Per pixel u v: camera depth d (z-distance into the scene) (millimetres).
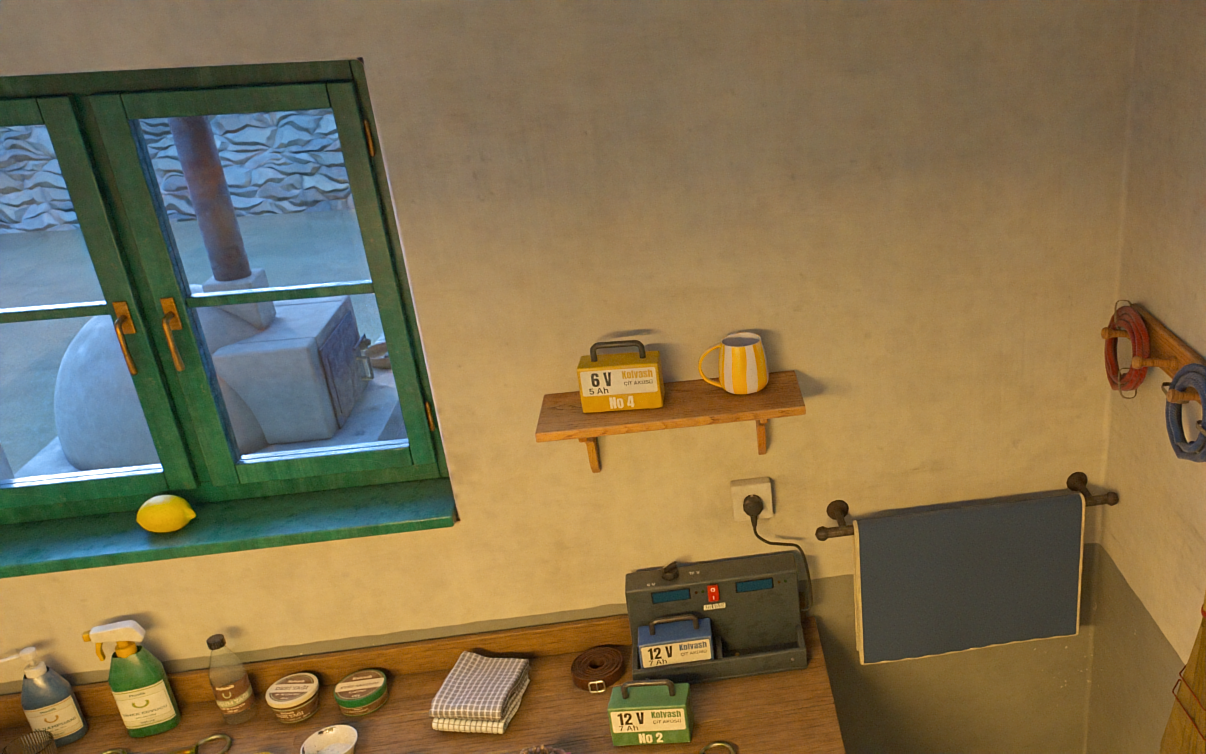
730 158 2008
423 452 2253
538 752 1953
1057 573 2396
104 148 1937
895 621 2364
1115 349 2196
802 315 2161
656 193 2009
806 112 2000
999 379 2303
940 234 2147
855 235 2114
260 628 2225
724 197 2035
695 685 2237
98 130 1923
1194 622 2059
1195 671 1912
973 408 2320
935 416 2311
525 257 2014
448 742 2104
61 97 1872
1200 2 1801
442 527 2172
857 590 2320
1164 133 1980
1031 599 2412
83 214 1952
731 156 2007
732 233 2066
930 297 2198
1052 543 2361
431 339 2044
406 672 2291
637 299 2086
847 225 2103
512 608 2312
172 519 2106
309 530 2128
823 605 2455
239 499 2249
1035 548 2359
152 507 2099
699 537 2325
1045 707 2702
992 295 2221
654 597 2238
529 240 2003
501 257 2007
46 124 1884
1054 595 2418
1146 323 2093
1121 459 2343
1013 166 2116
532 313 2059
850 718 2603
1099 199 2177
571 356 2108
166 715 2143
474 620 2307
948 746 2696
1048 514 2331
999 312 2240
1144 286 2137
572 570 2300
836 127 2021
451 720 2112
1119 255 2232
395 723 2158
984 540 2326
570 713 2170
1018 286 2224
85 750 2112
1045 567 2383
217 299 2062
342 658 2249
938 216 2130
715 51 1928
